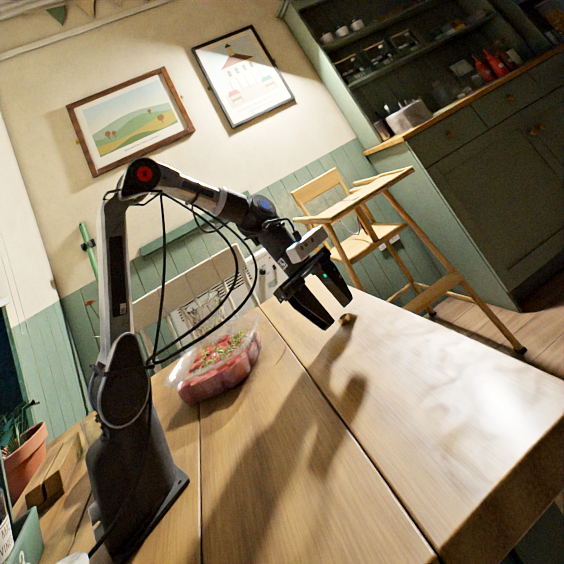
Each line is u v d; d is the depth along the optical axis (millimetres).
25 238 1591
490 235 1623
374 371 429
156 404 659
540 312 1479
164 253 519
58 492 552
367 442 343
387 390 390
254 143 2072
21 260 1478
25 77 2036
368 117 2213
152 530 388
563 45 2085
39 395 1231
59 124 1963
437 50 2479
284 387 494
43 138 1924
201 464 440
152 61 2179
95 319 1653
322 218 1388
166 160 1969
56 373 1380
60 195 1830
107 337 464
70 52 2130
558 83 1991
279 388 498
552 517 299
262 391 513
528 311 1516
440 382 364
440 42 2300
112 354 441
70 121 1977
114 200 553
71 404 1397
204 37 2290
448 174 1707
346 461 336
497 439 287
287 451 384
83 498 513
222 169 1991
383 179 1565
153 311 1135
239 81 2194
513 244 1621
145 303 1143
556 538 295
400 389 382
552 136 1864
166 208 1875
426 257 1960
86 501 503
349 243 1706
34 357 1291
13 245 1468
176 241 1815
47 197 1818
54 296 1619
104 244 516
